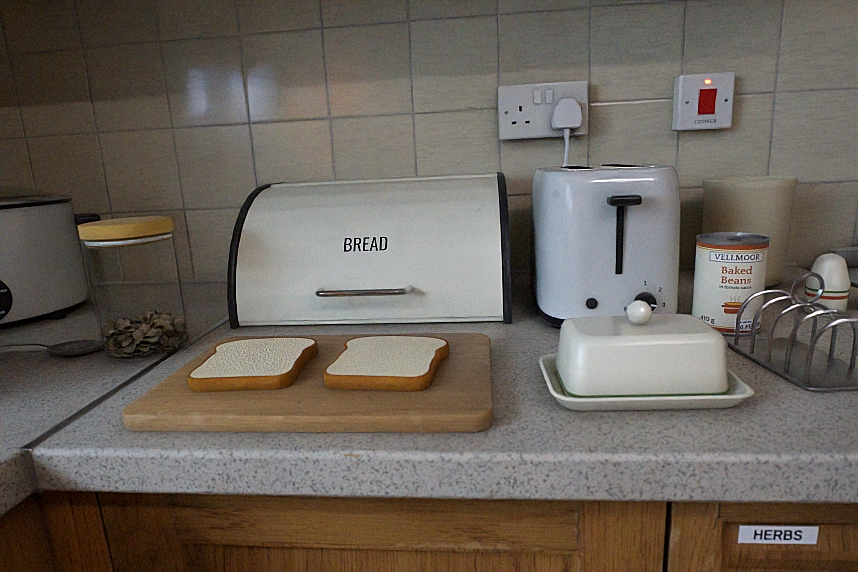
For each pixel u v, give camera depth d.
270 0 0.934
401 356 0.525
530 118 0.908
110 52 0.982
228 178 1.015
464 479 0.406
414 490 0.412
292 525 0.479
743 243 0.589
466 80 0.933
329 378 0.487
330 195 0.793
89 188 1.047
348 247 0.730
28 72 1.005
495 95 0.935
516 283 0.919
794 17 0.862
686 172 0.933
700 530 0.441
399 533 0.470
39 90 1.011
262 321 0.742
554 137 0.941
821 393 0.466
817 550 0.436
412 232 0.728
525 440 0.416
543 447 0.405
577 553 0.458
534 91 0.895
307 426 0.442
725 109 0.876
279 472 0.420
